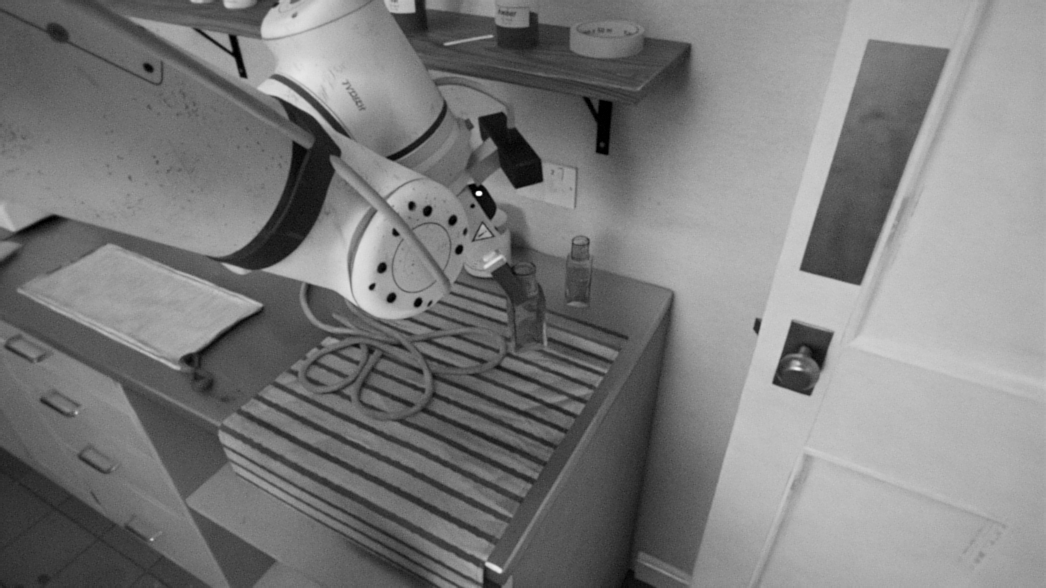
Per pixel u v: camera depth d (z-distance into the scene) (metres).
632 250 1.111
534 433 0.855
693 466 1.329
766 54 0.839
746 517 1.098
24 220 1.268
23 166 0.256
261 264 0.366
